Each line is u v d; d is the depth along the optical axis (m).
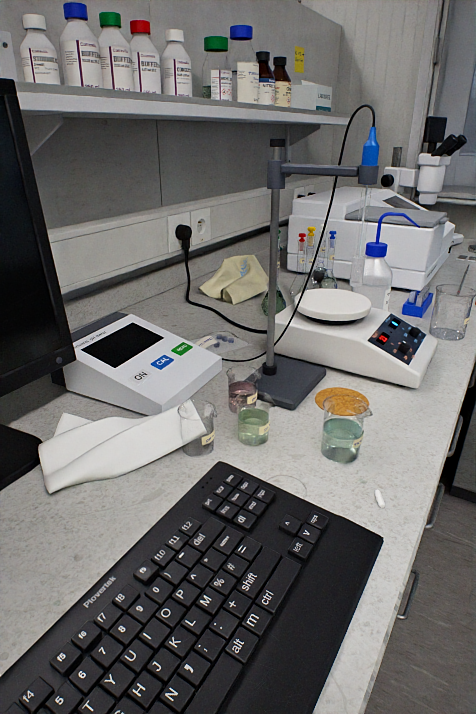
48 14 0.754
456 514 1.682
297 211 1.248
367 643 0.363
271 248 0.652
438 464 0.562
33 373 0.586
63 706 0.298
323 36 1.634
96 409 0.675
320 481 0.536
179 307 1.068
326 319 0.761
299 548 0.425
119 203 0.996
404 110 1.744
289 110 1.183
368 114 1.816
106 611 0.359
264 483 0.505
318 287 1.206
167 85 0.905
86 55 0.703
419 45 1.636
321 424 0.641
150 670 0.323
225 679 0.321
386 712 1.093
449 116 1.607
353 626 0.376
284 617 0.370
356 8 1.692
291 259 1.297
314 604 0.382
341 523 0.461
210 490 0.490
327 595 0.390
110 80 0.770
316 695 0.323
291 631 0.360
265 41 1.326
